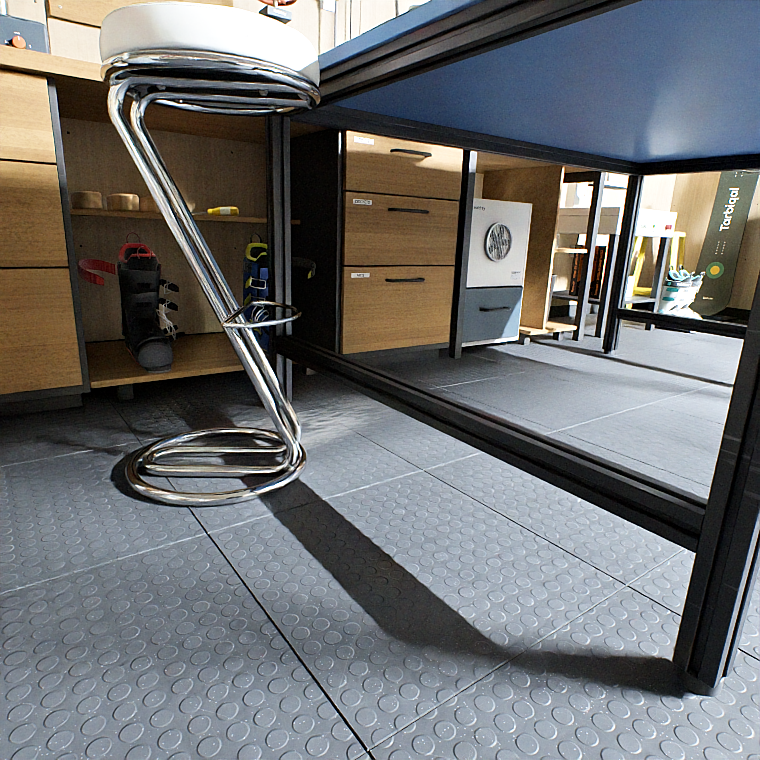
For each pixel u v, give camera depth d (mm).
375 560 889
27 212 1337
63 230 1391
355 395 1777
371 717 602
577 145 1952
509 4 746
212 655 680
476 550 929
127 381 1592
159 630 718
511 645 716
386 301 2060
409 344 2181
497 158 2389
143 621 733
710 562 616
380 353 2130
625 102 1323
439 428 986
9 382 1401
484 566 885
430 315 2210
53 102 1331
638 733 595
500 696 636
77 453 1252
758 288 542
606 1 664
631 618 776
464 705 622
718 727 606
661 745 582
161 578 823
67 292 1429
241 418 1522
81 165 1896
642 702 635
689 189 4130
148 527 959
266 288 1912
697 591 632
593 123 1574
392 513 1040
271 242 1496
